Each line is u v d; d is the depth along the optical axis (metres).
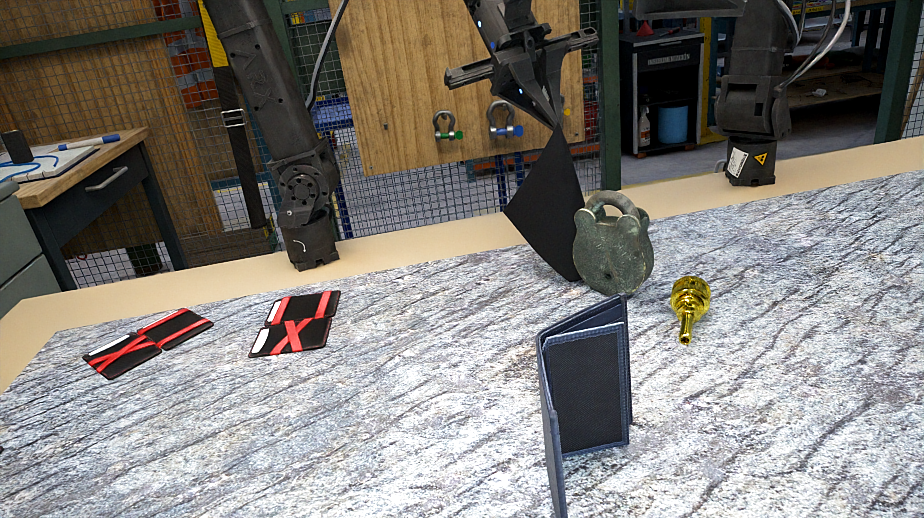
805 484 0.353
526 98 0.603
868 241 0.610
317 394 0.499
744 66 0.731
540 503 0.368
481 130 1.691
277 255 0.790
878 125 1.913
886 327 0.478
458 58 1.601
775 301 0.534
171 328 0.632
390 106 1.631
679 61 3.546
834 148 3.490
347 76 1.584
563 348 0.360
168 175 1.711
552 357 0.361
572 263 0.606
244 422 0.478
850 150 0.865
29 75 1.555
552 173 0.586
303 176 0.680
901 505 0.331
